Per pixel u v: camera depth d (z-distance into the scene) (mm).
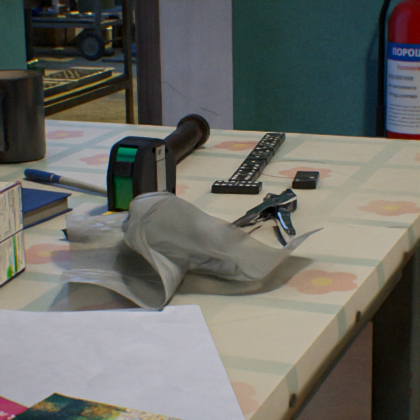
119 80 5368
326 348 799
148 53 2846
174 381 711
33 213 1064
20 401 685
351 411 2452
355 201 1129
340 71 2844
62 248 992
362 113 2850
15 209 908
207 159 1323
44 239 1019
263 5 2875
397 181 1207
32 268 939
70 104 4930
